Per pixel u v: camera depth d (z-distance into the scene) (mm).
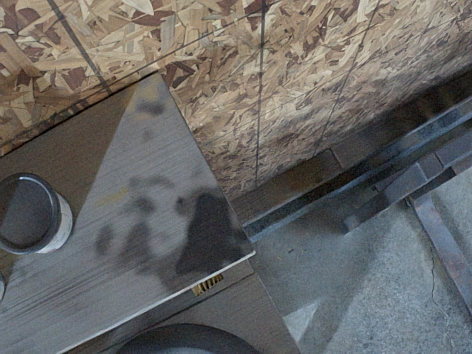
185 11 545
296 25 720
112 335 1040
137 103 622
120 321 566
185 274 577
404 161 2024
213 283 1004
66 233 570
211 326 1045
